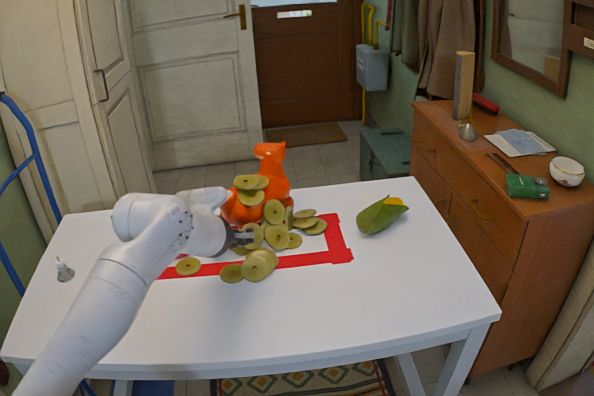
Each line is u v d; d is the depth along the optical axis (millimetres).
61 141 1165
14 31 949
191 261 845
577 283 994
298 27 3016
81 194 1272
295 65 3179
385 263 815
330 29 3051
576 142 981
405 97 2429
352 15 3007
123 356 629
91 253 884
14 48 977
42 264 846
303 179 2663
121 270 400
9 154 1146
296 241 889
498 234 963
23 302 730
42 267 836
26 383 296
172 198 478
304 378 1399
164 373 651
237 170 2822
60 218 1171
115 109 1311
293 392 1347
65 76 1061
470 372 1170
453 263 795
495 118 1314
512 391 1217
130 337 668
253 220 878
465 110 1302
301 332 677
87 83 1091
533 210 834
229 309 731
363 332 667
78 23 990
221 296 761
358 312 708
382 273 790
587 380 1152
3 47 965
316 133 3254
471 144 1140
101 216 1020
